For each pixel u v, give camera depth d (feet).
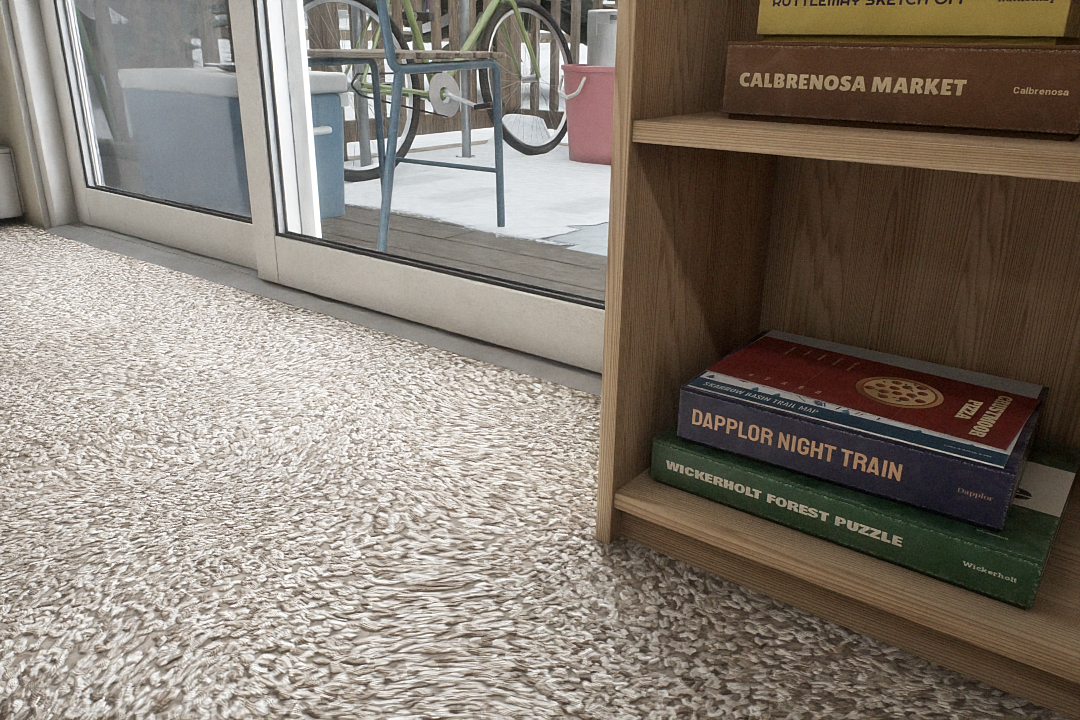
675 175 2.646
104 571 2.680
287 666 2.286
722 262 3.070
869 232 3.127
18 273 5.994
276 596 2.572
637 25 2.291
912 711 2.162
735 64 2.379
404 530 2.926
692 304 2.951
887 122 2.194
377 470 3.330
